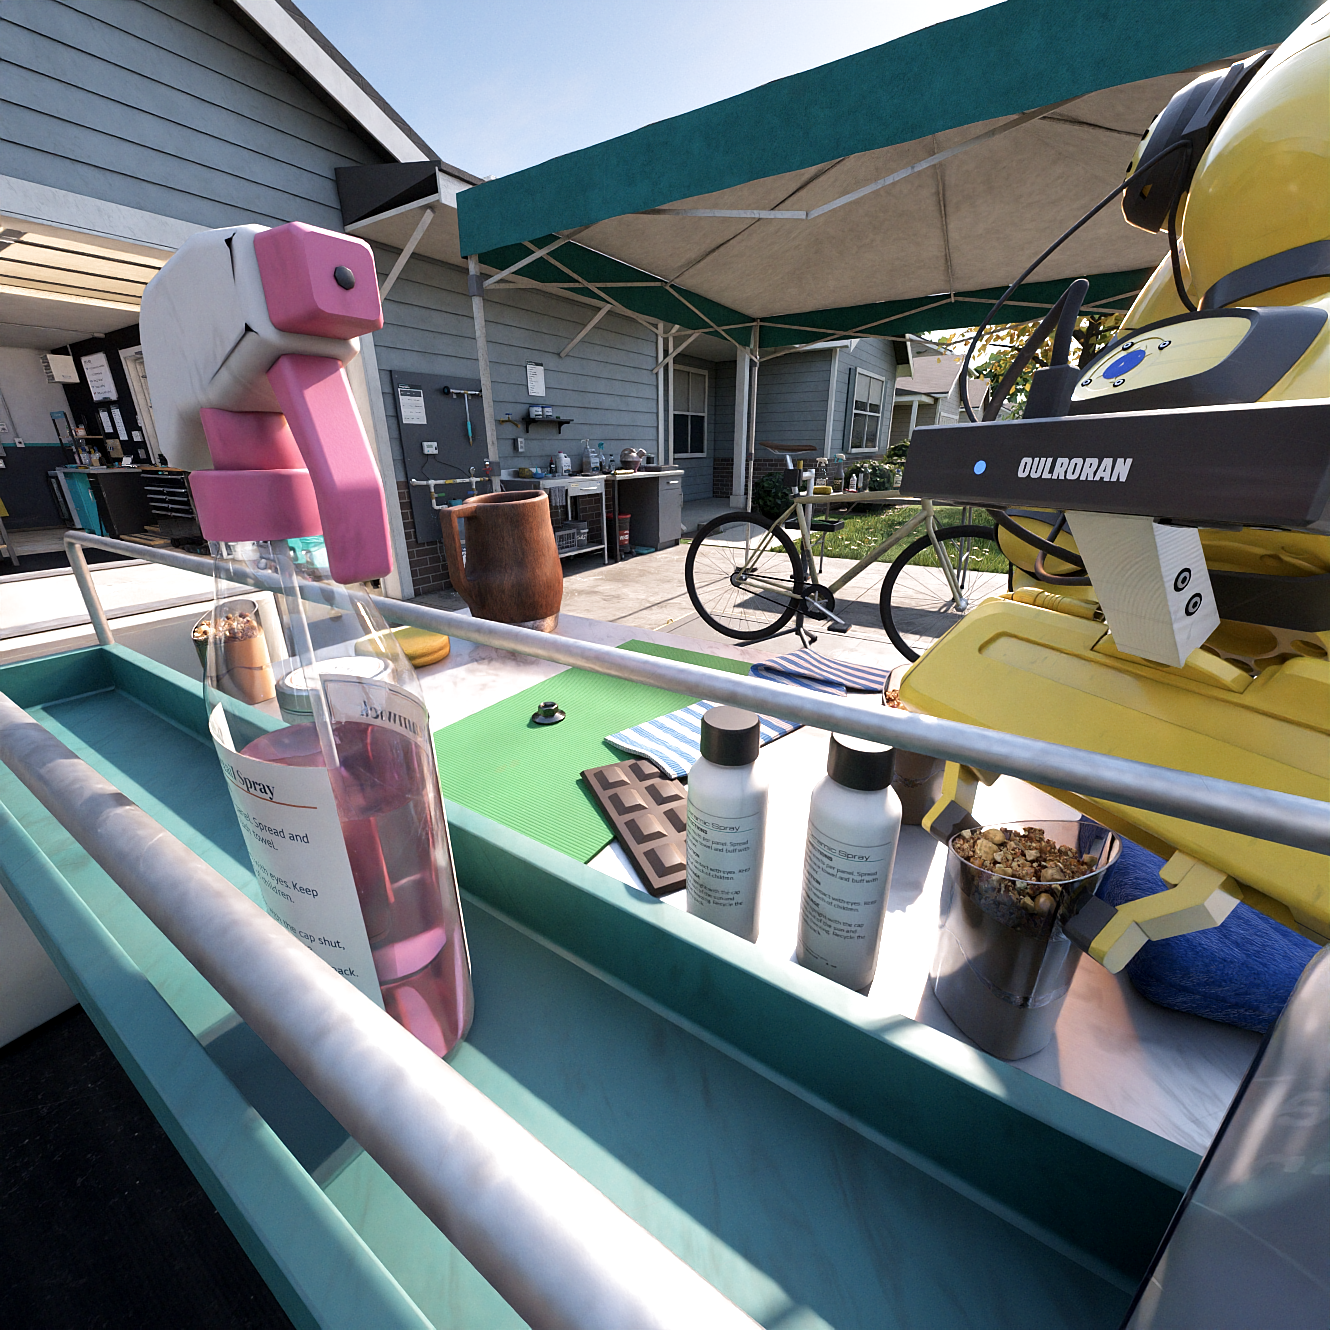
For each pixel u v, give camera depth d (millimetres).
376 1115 57
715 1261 149
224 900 83
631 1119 181
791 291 4300
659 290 3662
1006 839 248
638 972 218
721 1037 203
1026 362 200
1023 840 244
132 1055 163
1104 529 191
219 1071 158
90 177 2746
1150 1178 134
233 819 329
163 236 2982
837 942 251
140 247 2948
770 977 184
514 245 2689
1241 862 176
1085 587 697
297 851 160
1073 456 166
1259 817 105
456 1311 141
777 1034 187
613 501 5675
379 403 4084
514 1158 53
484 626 211
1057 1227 152
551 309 5278
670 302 3787
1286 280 338
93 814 103
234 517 143
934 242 3516
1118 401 275
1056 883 199
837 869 240
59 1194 504
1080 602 277
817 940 257
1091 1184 143
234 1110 148
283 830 159
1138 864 289
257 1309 436
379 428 4117
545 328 5257
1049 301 3788
